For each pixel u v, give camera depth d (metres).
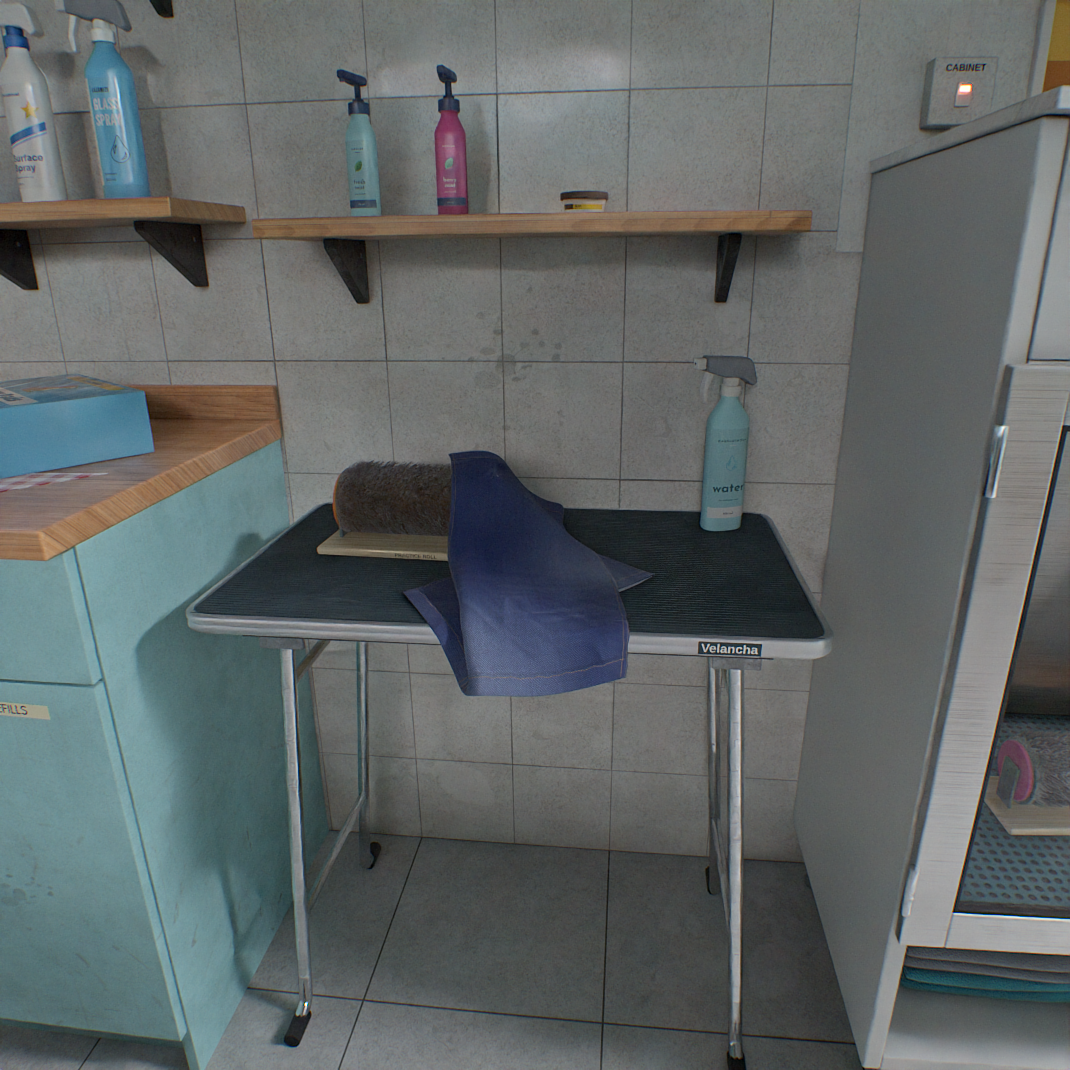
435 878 1.553
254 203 1.261
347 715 1.581
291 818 1.123
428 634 0.912
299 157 1.230
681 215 1.016
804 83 1.119
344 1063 1.188
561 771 1.570
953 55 1.083
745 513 1.300
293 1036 1.203
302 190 1.246
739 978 1.136
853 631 1.178
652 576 1.034
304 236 1.078
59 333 1.373
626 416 1.313
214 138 1.234
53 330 1.372
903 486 0.984
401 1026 1.247
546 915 1.462
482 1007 1.279
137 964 1.067
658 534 1.204
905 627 0.963
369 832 1.523
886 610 1.034
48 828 0.998
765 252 1.203
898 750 0.972
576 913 1.466
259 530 1.322
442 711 1.552
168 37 1.190
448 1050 1.208
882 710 1.037
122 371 1.384
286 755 1.087
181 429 1.299
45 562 0.861
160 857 1.052
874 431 1.106
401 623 0.916
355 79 1.058
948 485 0.846
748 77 1.125
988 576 0.782
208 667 1.168
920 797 0.903
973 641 0.807
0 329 1.382
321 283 1.294
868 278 1.149
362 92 1.188
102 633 0.922
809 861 1.392
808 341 1.240
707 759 1.523
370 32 1.158
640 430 1.319
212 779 1.187
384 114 1.195
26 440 1.018
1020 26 1.062
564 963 1.360
